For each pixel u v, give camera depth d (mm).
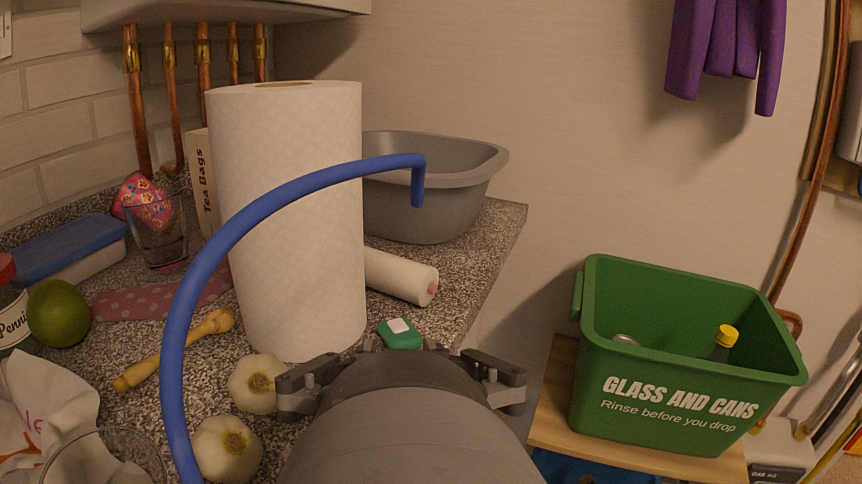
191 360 312
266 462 232
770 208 541
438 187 462
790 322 556
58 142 426
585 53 582
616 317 692
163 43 493
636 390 478
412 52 697
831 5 348
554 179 691
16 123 351
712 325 622
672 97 552
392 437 77
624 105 591
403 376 123
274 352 322
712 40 423
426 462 67
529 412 939
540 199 717
